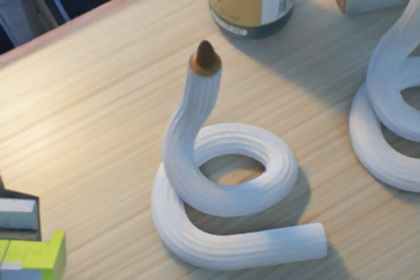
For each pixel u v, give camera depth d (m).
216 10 0.643
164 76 0.652
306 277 0.575
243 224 0.593
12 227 0.432
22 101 0.642
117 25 0.675
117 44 0.666
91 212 0.599
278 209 0.599
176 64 0.657
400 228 0.591
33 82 0.650
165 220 0.572
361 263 0.579
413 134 0.599
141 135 0.628
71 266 0.580
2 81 0.651
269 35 0.653
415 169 0.588
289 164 0.592
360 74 0.651
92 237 0.590
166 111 0.637
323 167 0.614
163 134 0.628
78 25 0.711
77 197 0.604
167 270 0.578
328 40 0.666
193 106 0.535
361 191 0.605
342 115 0.634
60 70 0.655
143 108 0.638
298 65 0.655
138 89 0.646
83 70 0.655
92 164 0.617
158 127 0.631
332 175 0.611
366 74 0.651
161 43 0.666
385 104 0.594
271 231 0.570
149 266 0.580
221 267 0.565
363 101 0.615
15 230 0.430
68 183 0.610
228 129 0.605
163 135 0.627
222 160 0.617
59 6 1.070
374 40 0.666
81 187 0.608
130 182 0.610
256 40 0.667
